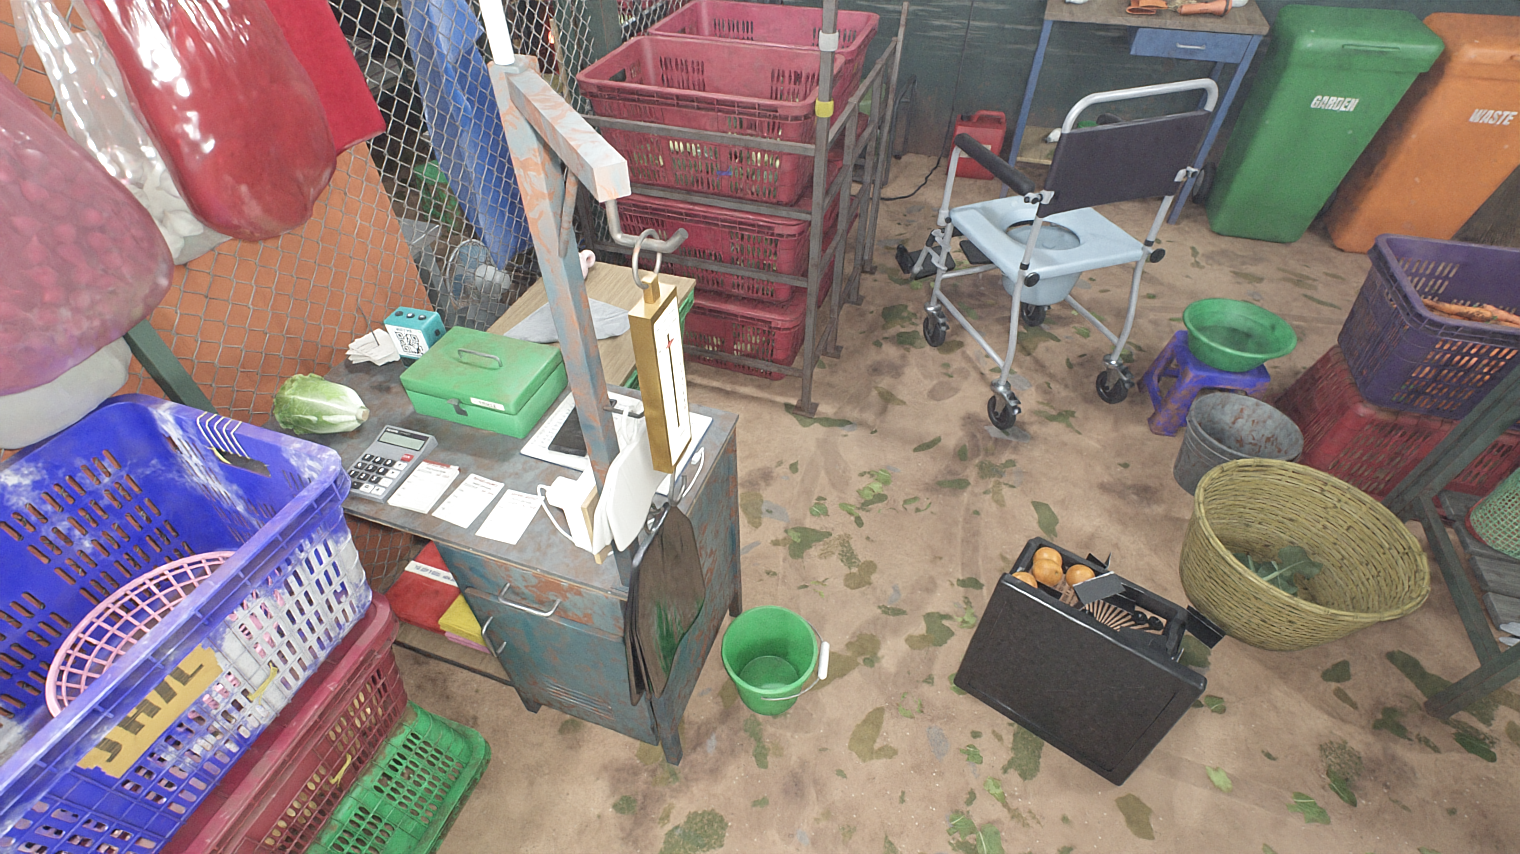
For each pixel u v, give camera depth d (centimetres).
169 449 113.5
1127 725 147.2
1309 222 316.2
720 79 227.1
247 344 138.8
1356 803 155.2
